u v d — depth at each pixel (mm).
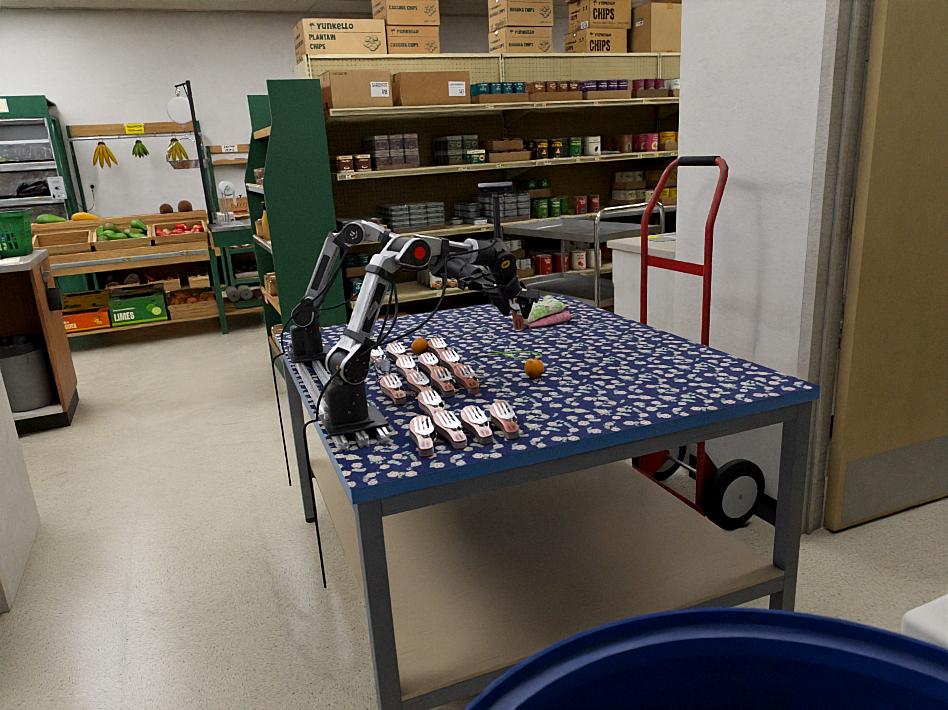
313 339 2042
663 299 2840
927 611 844
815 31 1954
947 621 825
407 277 4520
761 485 2400
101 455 3358
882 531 2345
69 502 2898
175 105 5638
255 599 2182
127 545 2540
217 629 2052
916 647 593
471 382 1741
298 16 7600
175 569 2371
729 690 666
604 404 1611
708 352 1950
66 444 3520
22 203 6678
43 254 3842
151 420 3783
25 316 3875
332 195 3796
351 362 1459
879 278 2121
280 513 2704
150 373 4650
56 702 1806
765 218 2228
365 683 1808
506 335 2250
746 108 2225
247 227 5459
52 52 6808
